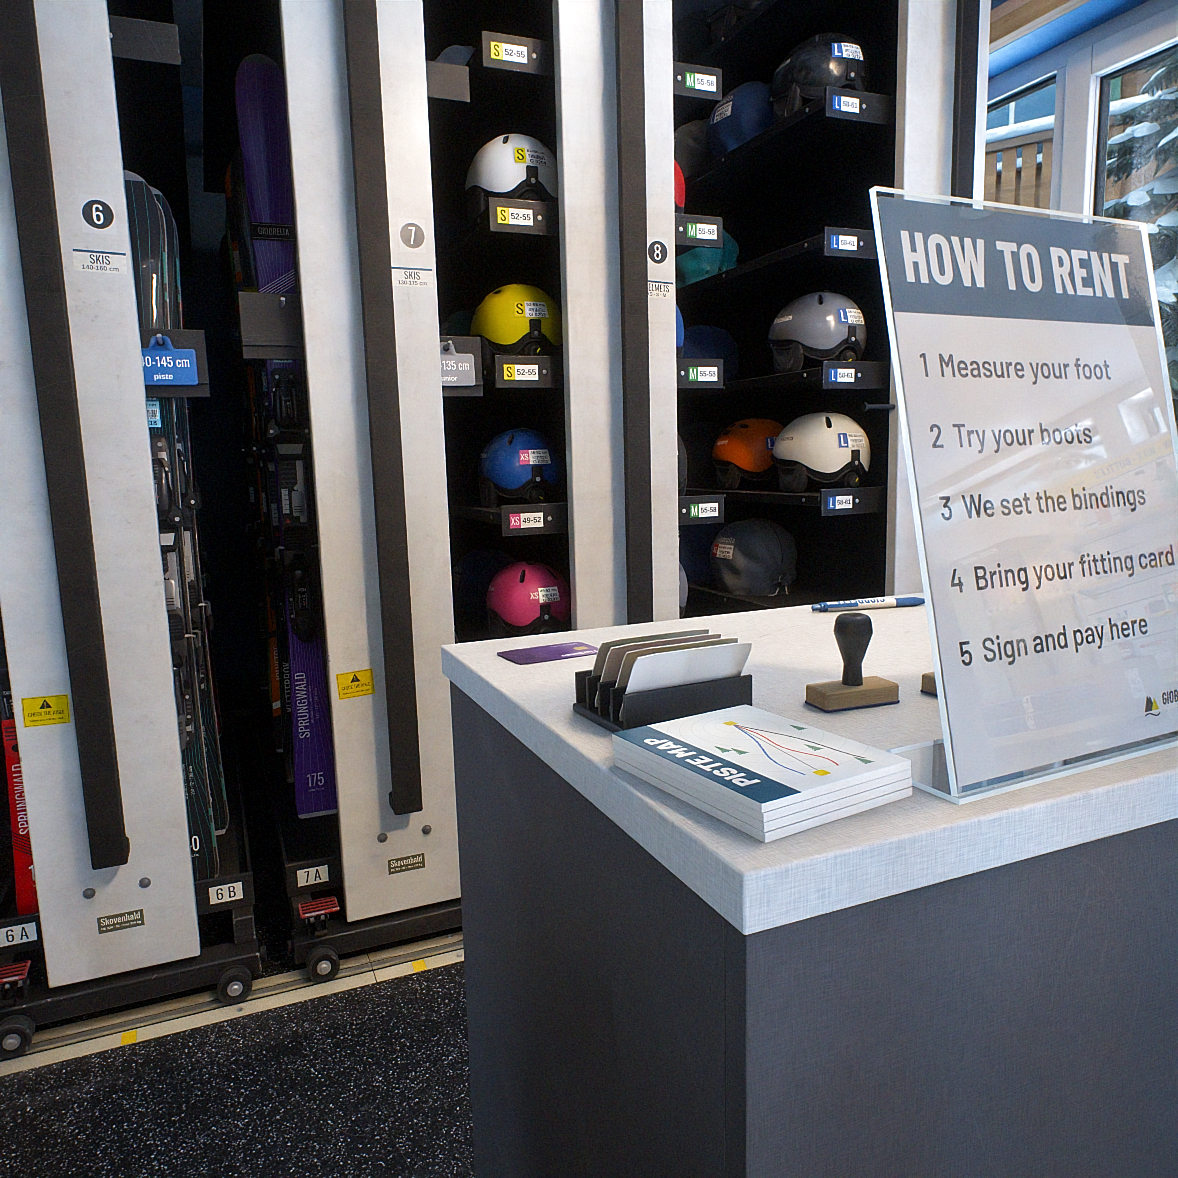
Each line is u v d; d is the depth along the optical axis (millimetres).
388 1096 1414
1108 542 496
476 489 2600
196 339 1608
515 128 2143
